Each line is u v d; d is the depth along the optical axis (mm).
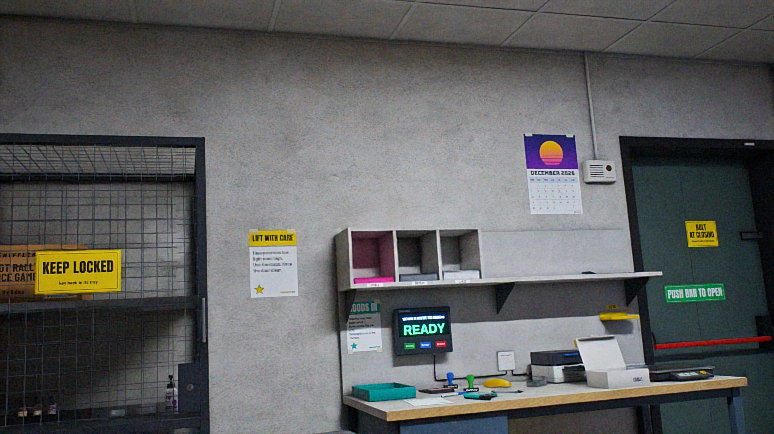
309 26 3249
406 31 3367
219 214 3071
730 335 3984
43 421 2298
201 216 2422
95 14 3007
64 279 2269
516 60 3635
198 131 3108
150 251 2964
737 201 4160
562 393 2664
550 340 3392
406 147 3377
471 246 3192
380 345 3151
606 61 3795
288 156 3204
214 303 3001
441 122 3452
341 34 3358
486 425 2531
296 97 3263
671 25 3480
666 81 3886
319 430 3034
